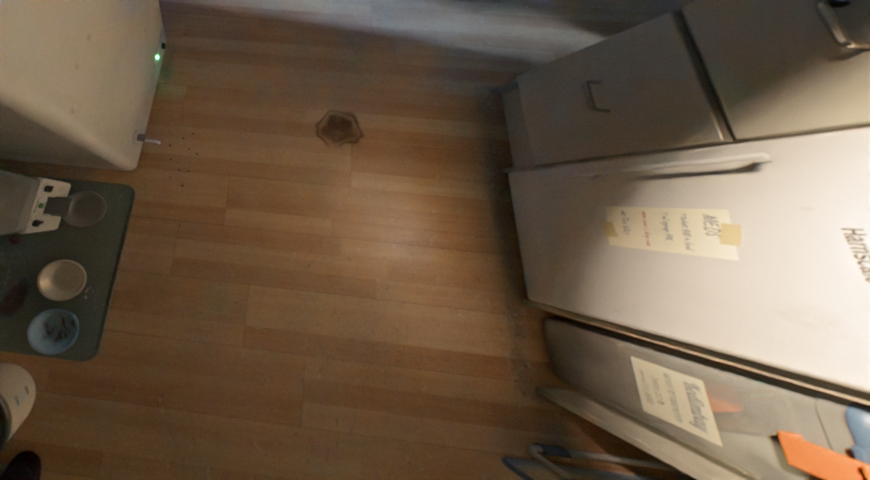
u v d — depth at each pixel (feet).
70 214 2.646
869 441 1.178
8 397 2.019
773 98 1.439
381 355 2.317
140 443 2.171
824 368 1.207
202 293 2.476
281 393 2.252
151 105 2.857
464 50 3.172
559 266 2.128
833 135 1.265
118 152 2.066
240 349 2.346
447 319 2.387
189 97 3.052
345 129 2.911
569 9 3.316
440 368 2.284
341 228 2.621
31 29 0.943
